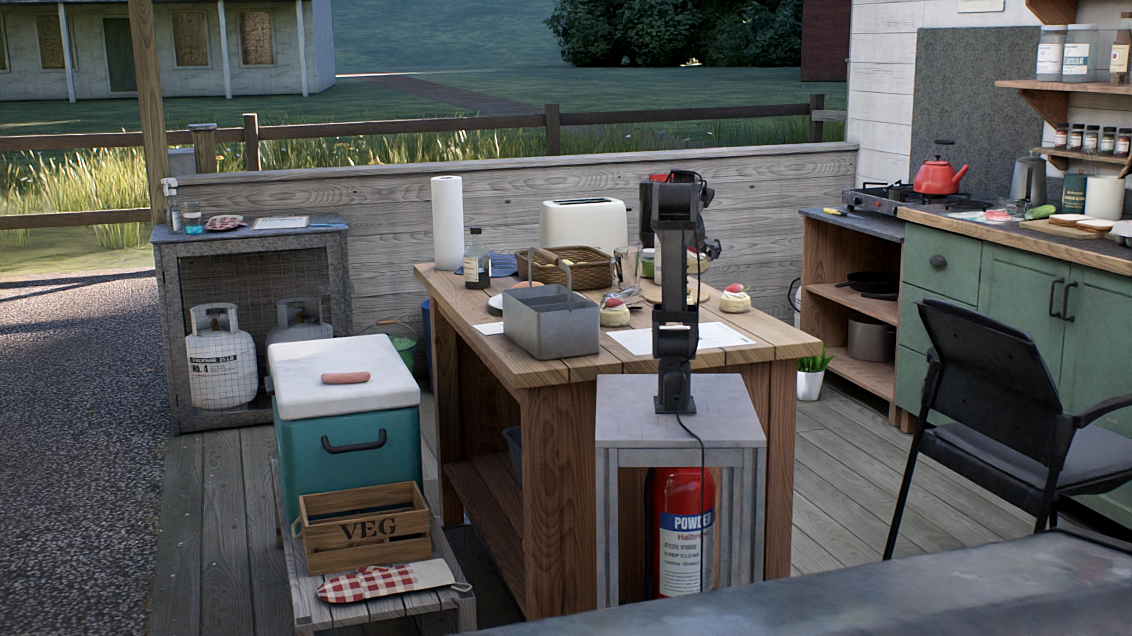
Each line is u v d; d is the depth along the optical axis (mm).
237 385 4643
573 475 2525
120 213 8261
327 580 2671
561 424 2487
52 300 7022
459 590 2600
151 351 5816
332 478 2882
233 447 4411
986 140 4685
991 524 3602
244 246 4450
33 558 3492
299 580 2674
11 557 3502
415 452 2940
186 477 4116
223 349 4589
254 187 4834
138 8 4544
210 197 4790
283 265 4946
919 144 5135
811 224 5034
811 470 4076
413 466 2944
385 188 5001
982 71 4671
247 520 3742
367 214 5004
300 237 4507
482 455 3672
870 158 5550
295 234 4931
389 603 2557
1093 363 3387
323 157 14186
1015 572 843
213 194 4791
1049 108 4207
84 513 3820
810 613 787
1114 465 2726
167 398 5041
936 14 4948
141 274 7763
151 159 4689
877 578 853
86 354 5782
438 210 3393
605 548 2075
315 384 2924
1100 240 3509
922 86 5074
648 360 2459
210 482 4064
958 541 3494
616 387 2313
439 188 3373
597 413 2156
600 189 5302
